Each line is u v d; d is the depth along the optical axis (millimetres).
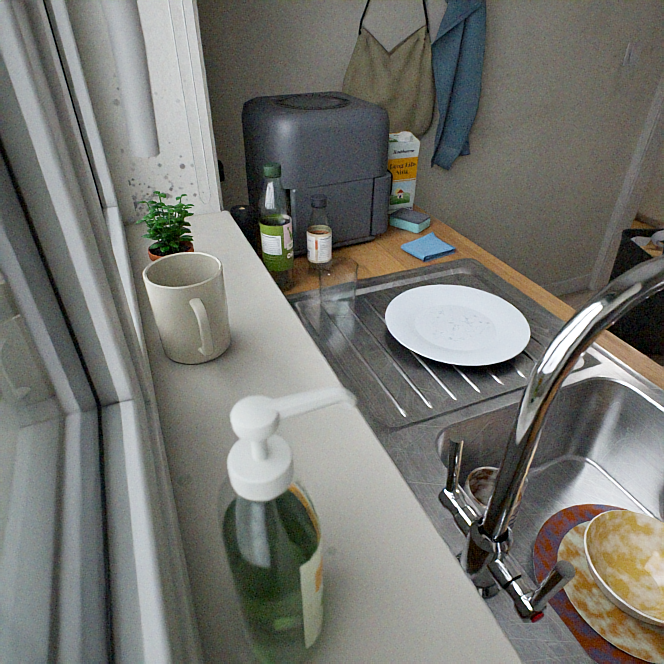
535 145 2133
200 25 1408
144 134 286
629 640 606
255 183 1141
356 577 365
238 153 1646
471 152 2019
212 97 1522
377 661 320
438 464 638
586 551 642
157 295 515
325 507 414
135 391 365
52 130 251
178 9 760
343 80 1635
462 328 889
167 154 866
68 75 705
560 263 2639
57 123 281
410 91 1693
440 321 907
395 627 337
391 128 1755
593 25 1925
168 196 906
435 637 332
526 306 958
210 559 376
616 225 2586
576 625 624
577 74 2020
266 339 611
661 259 338
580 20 1891
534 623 479
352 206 1105
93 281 298
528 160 2164
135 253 802
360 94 1640
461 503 519
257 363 572
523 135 2078
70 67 701
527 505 787
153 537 266
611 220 2604
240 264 774
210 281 520
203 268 580
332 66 1615
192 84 823
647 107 2277
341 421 497
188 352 555
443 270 1077
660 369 806
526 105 2002
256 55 1508
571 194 2387
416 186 2002
